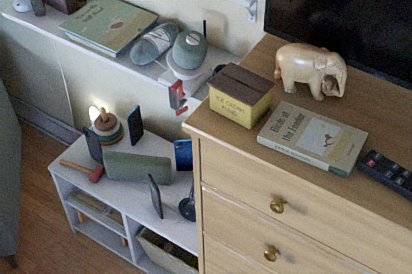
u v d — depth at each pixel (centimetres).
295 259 119.8
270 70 118.0
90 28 164.7
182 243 177.5
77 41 167.1
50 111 258.1
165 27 160.7
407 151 102.3
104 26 165.3
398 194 95.7
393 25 99.5
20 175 254.1
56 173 198.5
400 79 106.1
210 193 122.0
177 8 163.1
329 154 99.5
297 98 112.1
